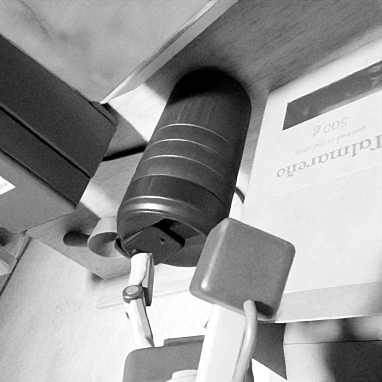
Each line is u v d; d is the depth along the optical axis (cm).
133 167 57.6
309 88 37.9
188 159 34.2
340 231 26.5
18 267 143.6
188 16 28.1
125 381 18.2
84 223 73.4
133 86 40.5
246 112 40.8
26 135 40.5
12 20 31.9
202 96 38.5
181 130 36.1
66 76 35.0
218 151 35.7
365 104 31.8
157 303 74.2
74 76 34.7
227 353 14.2
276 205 31.9
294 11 35.5
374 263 23.7
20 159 39.5
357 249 25.0
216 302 12.9
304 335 32.7
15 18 31.6
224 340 14.0
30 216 45.4
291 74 40.2
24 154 39.9
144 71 37.1
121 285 84.7
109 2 28.7
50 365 89.0
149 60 31.7
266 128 38.8
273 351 32.5
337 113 33.3
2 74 40.2
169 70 43.4
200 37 39.5
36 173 40.3
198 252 35.4
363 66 34.6
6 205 44.7
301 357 32.3
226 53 40.2
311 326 32.7
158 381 17.9
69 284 105.6
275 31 37.3
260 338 31.8
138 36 30.2
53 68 34.6
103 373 73.8
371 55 34.7
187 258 36.4
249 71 41.1
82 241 72.1
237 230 12.8
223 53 40.3
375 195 26.3
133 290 24.9
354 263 24.5
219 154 35.7
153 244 35.7
